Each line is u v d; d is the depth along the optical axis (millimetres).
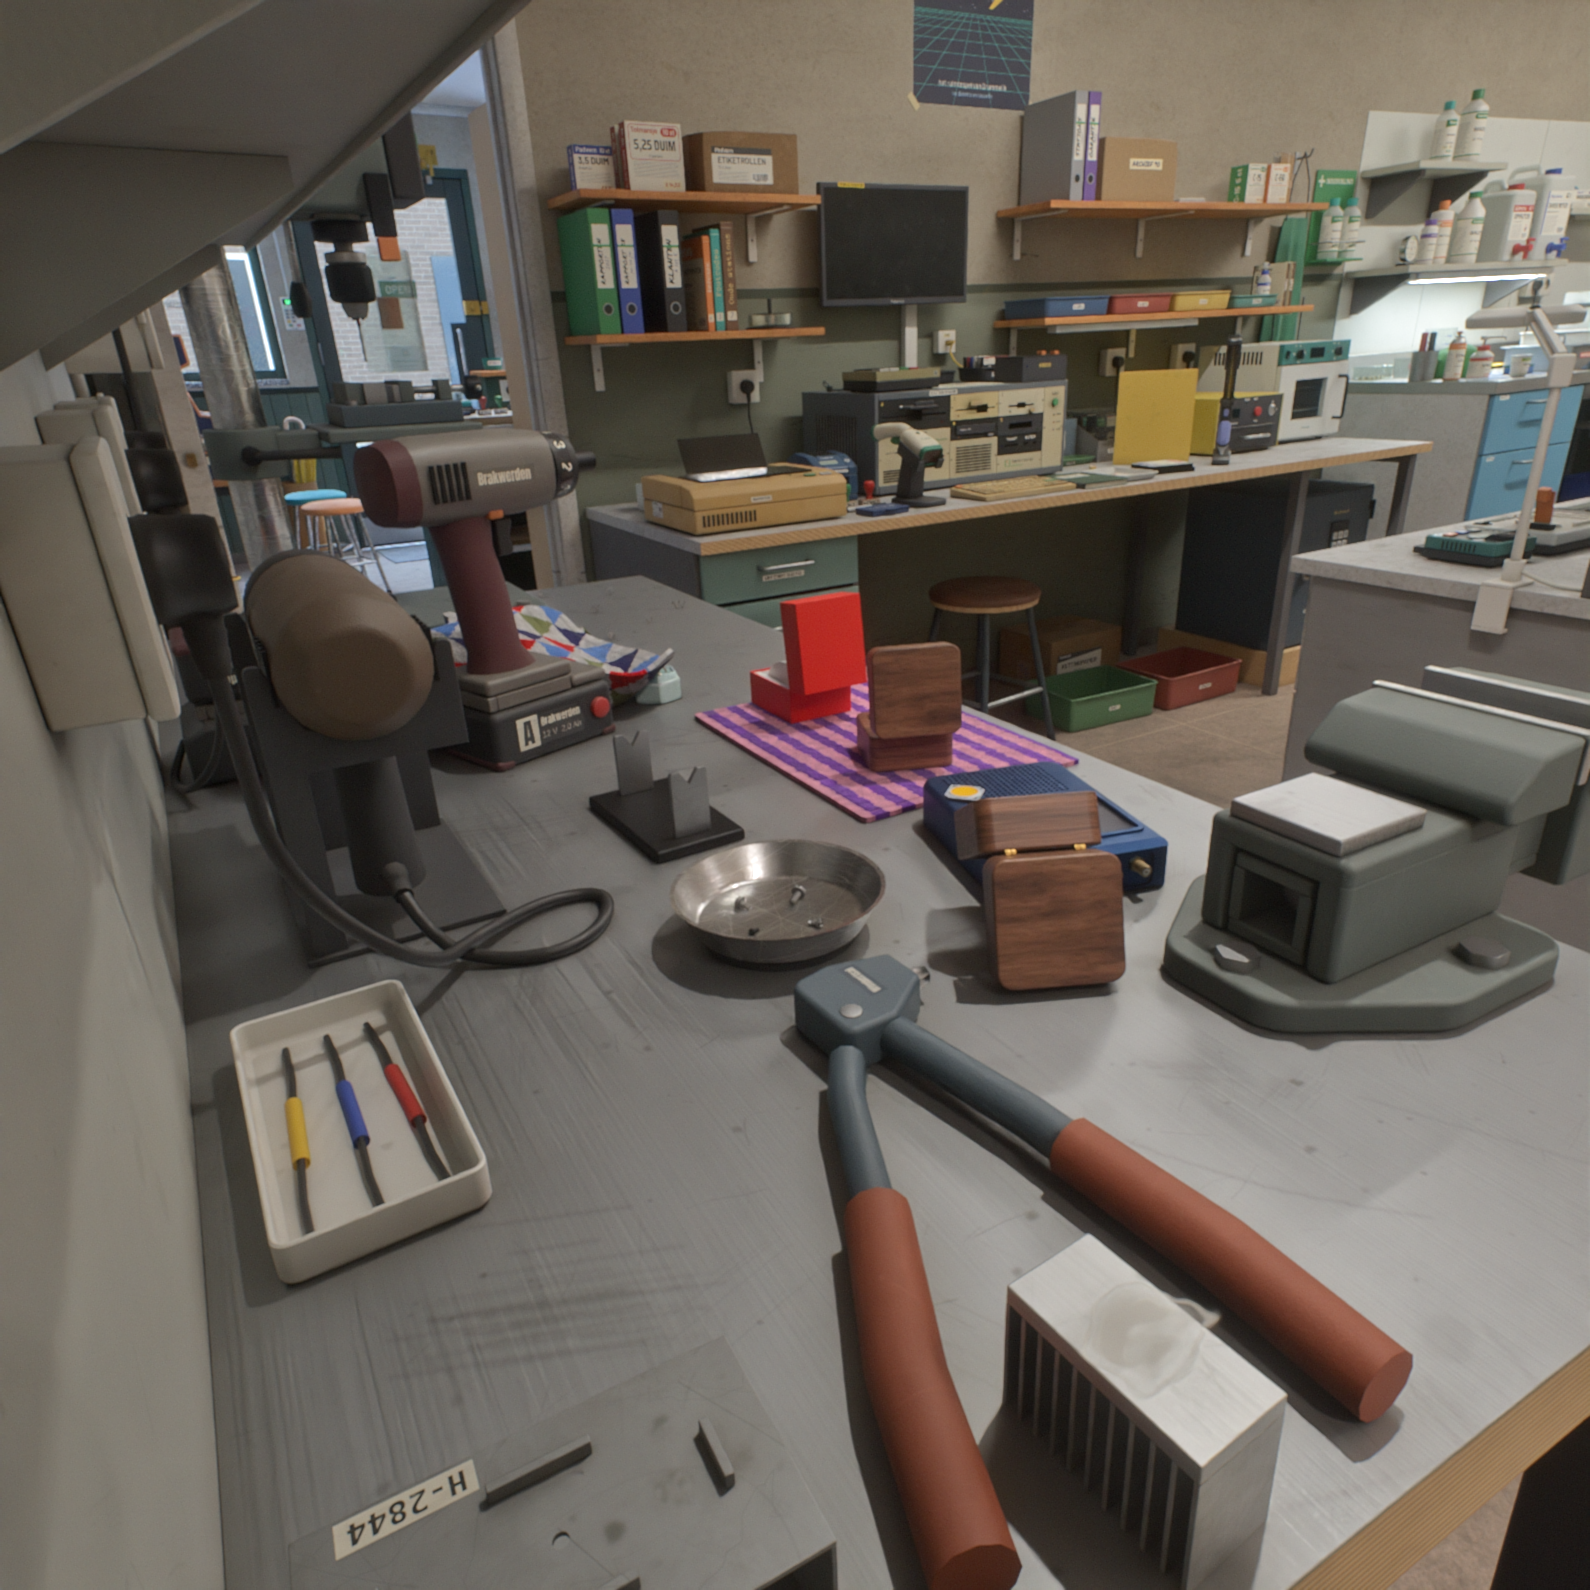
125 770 549
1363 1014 457
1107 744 3236
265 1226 361
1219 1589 264
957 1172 394
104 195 450
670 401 2976
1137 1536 276
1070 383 3640
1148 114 3453
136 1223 276
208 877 647
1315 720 1944
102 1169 253
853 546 2580
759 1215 379
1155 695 3512
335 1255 362
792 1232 371
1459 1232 362
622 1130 423
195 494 1736
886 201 3010
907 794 711
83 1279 212
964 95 3121
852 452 2946
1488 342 4672
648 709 916
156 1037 399
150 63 108
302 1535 285
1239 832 488
